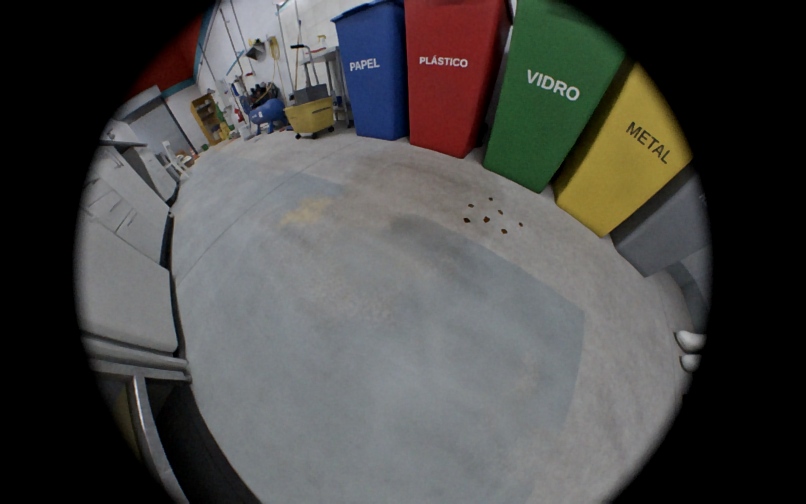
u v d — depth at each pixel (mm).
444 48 387
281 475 186
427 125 797
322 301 434
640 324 293
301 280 468
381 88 706
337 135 1193
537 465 174
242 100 1695
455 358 353
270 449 221
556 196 688
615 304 365
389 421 284
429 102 670
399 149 932
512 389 298
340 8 461
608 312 355
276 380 320
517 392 292
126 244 217
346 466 222
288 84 1368
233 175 1024
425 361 354
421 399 309
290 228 585
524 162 639
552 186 791
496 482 175
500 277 459
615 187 360
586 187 481
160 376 172
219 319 393
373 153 905
